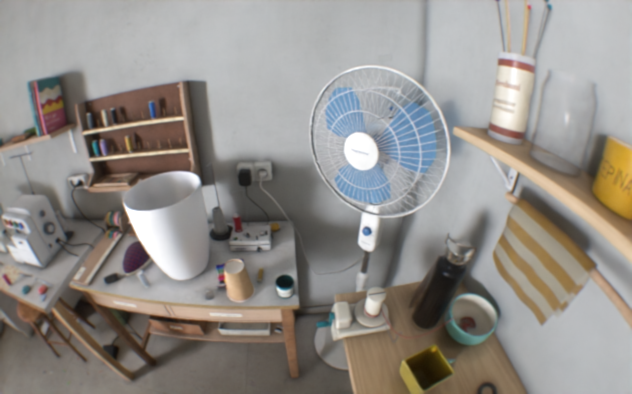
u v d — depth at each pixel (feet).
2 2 1.185
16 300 2.489
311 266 3.976
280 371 3.418
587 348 0.555
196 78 2.562
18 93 2.094
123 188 2.649
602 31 0.488
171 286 2.292
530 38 1.089
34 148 2.568
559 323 0.865
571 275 0.652
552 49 0.927
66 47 2.046
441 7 2.057
